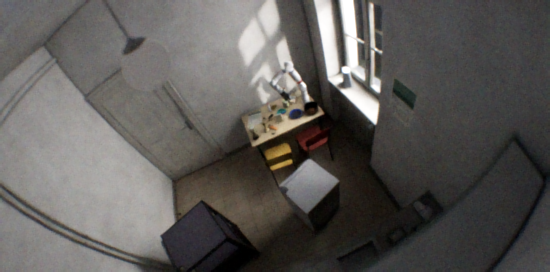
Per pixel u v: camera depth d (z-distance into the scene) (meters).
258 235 2.786
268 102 3.378
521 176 0.445
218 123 3.350
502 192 0.472
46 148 1.371
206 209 2.096
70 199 1.472
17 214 0.791
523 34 0.334
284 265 2.410
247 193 3.287
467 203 0.535
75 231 1.322
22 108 1.133
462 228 0.494
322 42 2.523
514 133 0.560
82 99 2.166
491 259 0.360
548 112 0.314
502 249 0.352
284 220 2.823
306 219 2.285
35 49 1.337
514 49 0.424
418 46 1.098
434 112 1.223
